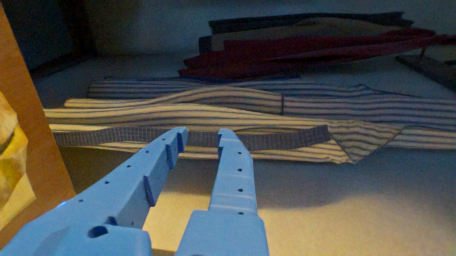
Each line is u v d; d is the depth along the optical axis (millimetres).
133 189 86
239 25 1024
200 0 1289
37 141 335
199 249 53
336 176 438
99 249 54
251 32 946
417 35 809
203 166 486
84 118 469
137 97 606
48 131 351
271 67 829
